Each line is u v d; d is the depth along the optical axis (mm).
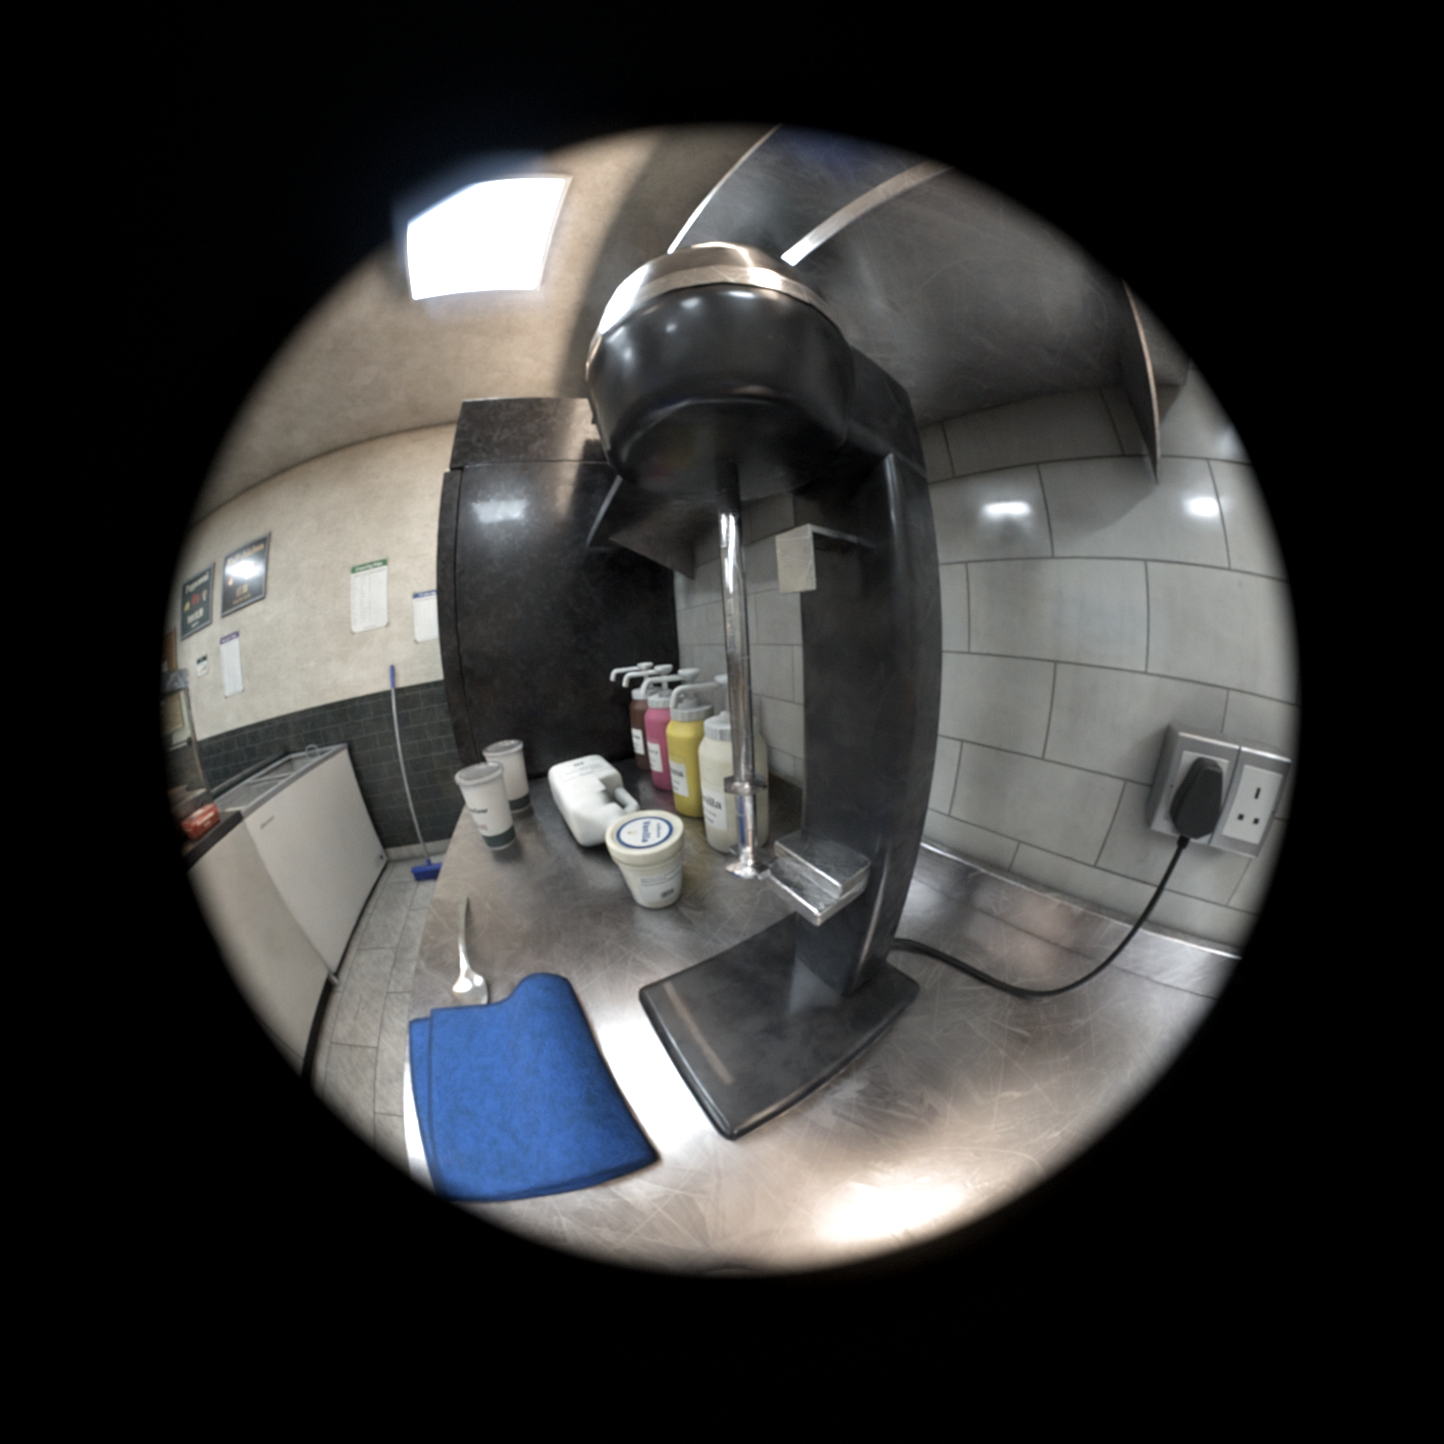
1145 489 87
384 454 936
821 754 199
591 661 835
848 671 171
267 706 667
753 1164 71
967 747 314
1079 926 160
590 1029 187
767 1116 103
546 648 764
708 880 415
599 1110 96
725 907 363
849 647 168
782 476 132
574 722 831
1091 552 159
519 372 1003
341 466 743
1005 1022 131
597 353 71
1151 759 128
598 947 291
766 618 597
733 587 125
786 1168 65
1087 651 184
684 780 572
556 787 533
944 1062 122
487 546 633
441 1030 120
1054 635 212
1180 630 93
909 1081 117
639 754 811
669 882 356
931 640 150
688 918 345
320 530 784
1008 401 165
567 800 481
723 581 127
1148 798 127
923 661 147
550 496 693
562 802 500
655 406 76
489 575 651
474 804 423
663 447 100
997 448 204
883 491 129
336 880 687
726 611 129
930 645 150
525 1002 170
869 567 147
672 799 658
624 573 845
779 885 179
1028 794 249
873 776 166
